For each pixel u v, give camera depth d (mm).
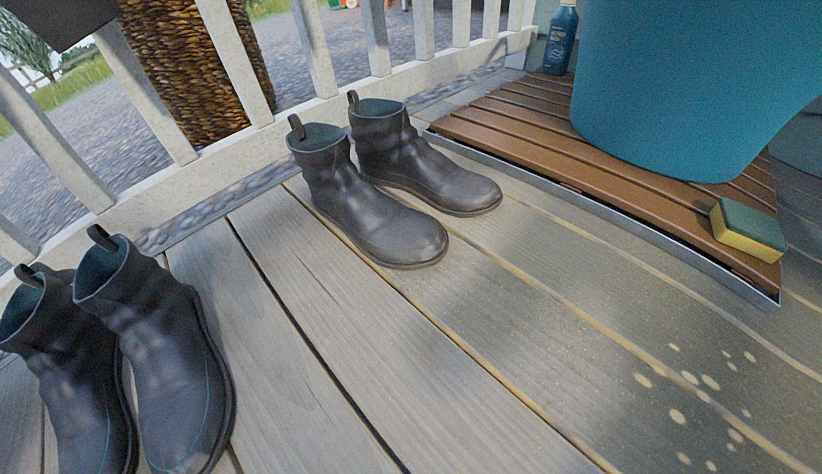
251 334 320
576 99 457
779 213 340
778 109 225
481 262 355
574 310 302
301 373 284
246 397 271
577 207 401
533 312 301
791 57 182
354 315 324
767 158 387
